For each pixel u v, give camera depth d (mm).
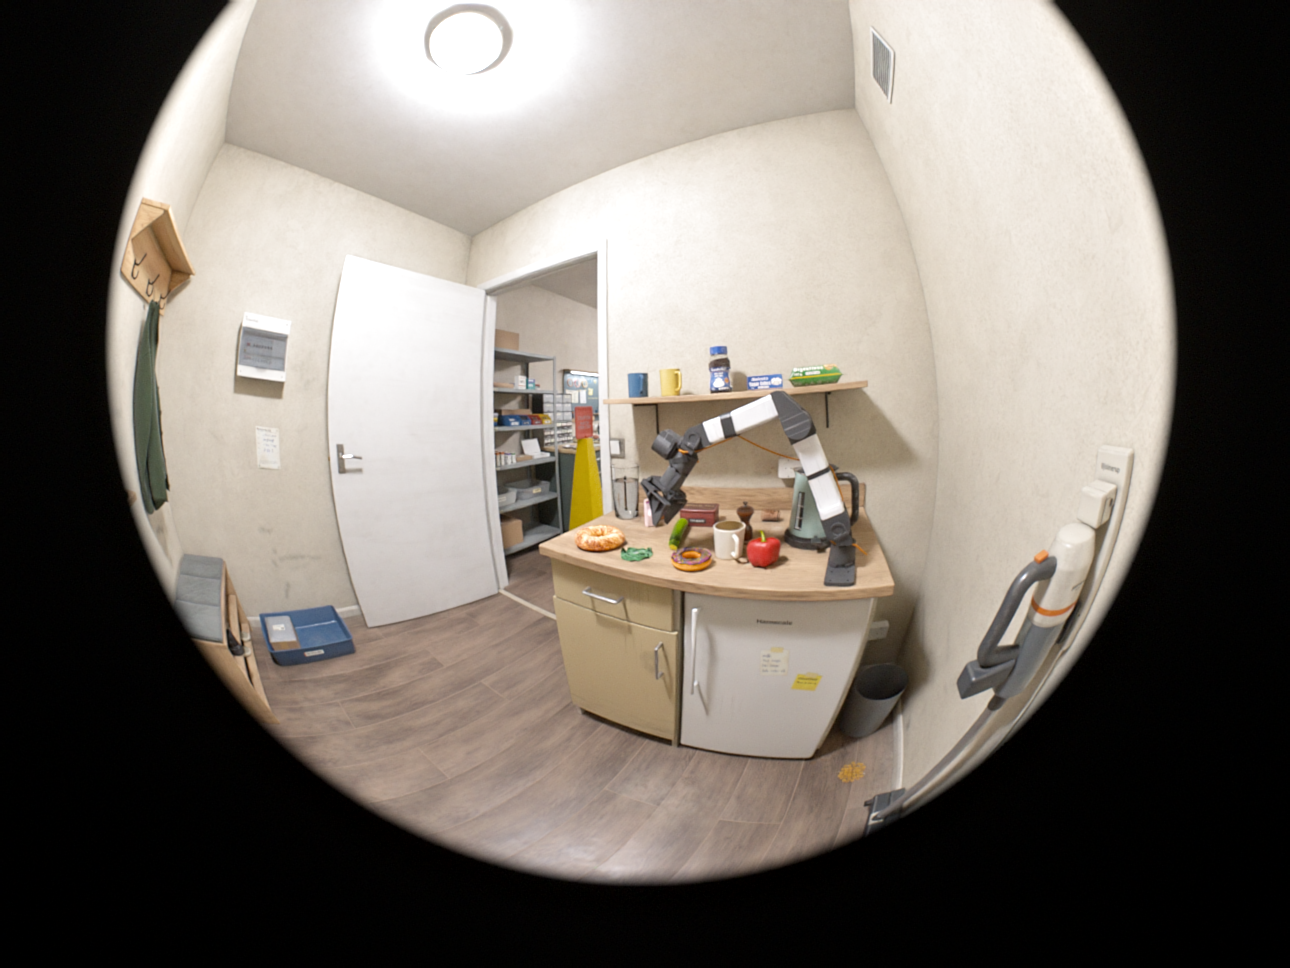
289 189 960
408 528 1347
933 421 849
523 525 2760
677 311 1381
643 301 1463
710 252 1344
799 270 1161
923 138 592
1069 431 187
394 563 1207
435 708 567
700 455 1251
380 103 883
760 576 624
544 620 1460
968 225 509
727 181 1345
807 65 907
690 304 1357
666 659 648
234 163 550
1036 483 260
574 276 3227
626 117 1291
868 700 425
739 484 1162
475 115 1144
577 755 503
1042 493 232
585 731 643
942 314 775
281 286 996
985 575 344
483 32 688
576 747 547
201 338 520
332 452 1093
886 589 436
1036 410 298
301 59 420
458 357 1823
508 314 3044
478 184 1658
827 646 489
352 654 645
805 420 654
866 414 981
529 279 1907
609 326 1530
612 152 1534
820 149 1151
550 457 2804
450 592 1423
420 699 583
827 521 598
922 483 830
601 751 537
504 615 1448
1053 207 185
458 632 1175
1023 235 297
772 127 1266
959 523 569
